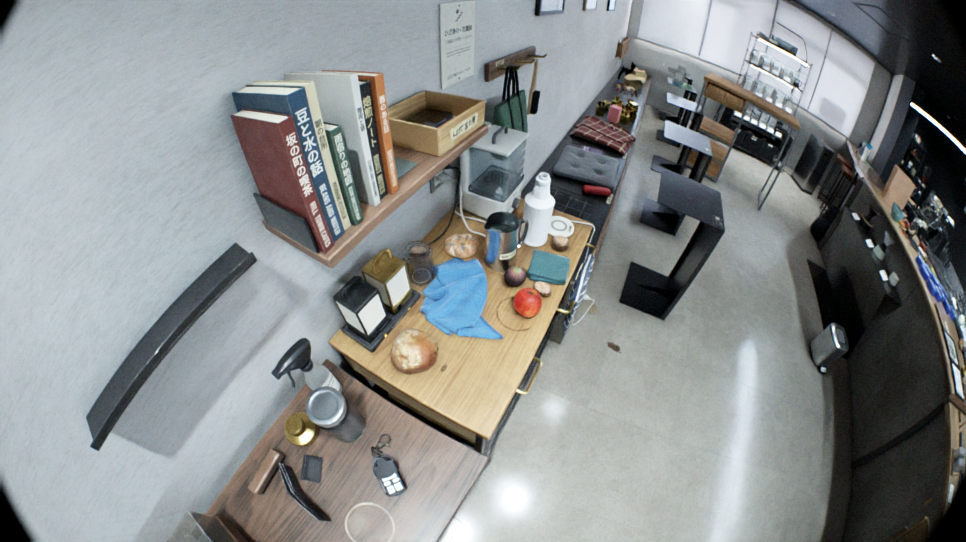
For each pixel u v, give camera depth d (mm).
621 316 1726
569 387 1452
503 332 756
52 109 92
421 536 446
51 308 141
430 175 551
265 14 303
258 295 496
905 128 1180
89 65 118
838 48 1815
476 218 1028
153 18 167
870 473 600
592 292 1841
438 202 976
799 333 1568
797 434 1104
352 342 723
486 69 892
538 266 883
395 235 837
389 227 799
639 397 1399
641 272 1939
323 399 493
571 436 1288
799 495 848
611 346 1599
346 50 463
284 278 544
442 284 828
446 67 727
